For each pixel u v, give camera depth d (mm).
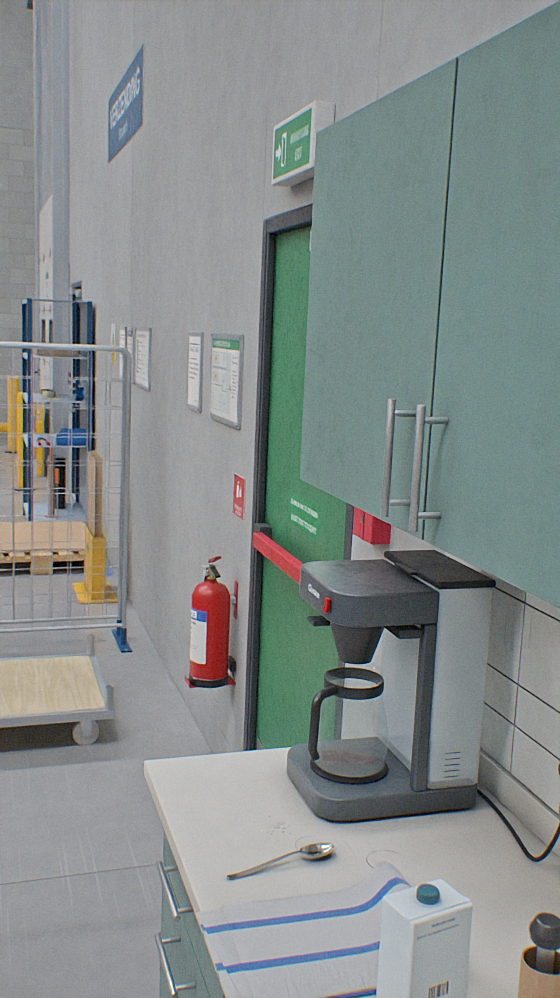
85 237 8399
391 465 1375
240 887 1481
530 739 1699
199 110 4138
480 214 1196
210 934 1358
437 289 1309
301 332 2978
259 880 1501
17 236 13196
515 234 1120
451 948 1123
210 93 3944
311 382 1803
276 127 2896
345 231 1630
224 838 1619
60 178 9693
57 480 8016
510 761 1764
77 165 8936
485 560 1193
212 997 1529
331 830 1660
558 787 1619
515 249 1120
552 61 1047
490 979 1297
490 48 1171
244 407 3507
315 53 2740
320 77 2703
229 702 3769
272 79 3132
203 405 4139
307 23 2802
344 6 2525
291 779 1821
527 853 1599
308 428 1823
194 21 4205
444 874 1541
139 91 5571
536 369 1080
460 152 1244
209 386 4029
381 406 1493
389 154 1455
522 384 1108
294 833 1644
